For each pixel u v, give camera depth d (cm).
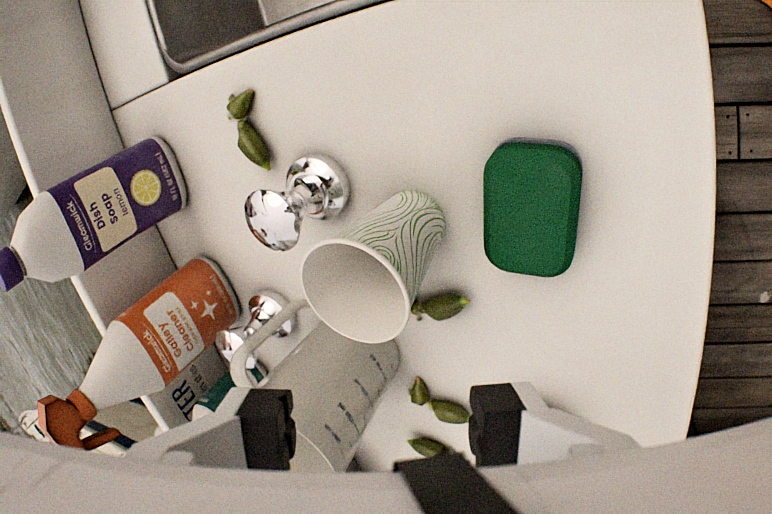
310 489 5.7
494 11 27.8
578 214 30.8
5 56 34.8
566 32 26.6
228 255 50.9
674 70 24.8
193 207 49.6
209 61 39.3
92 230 37.9
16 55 35.9
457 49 30.1
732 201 102.9
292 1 49.9
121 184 40.7
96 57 45.0
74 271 36.9
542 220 30.3
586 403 40.3
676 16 23.1
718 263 112.3
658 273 31.7
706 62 23.6
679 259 30.5
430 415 50.1
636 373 36.5
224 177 45.2
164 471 5.8
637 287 32.9
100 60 45.0
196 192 48.1
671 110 26.1
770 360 116.2
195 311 48.1
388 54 32.3
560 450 8.5
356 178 38.8
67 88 42.2
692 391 35.0
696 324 32.1
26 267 32.5
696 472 5.3
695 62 23.9
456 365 44.6
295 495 5.5
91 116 45.4
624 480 5.4
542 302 37.2
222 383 54.7
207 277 50.3
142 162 42.9
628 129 27.9
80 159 44.5
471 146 33.3
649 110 26.7
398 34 31.2
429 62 31.4
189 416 56.9
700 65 23.9
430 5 29.3
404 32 31.0
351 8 31.8
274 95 38.0
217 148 43.7
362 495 5.6
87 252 37.6
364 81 34.1
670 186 28.4
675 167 27.7
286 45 35.1
